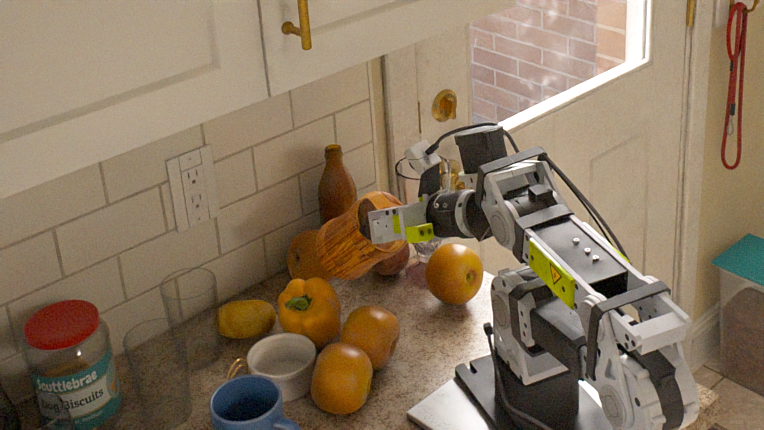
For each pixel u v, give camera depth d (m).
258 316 1.387
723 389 2.573
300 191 1.541
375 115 1.622
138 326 1.393
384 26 1.135
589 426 1.184
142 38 0.937
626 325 0.939
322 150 1.550
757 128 2.584
